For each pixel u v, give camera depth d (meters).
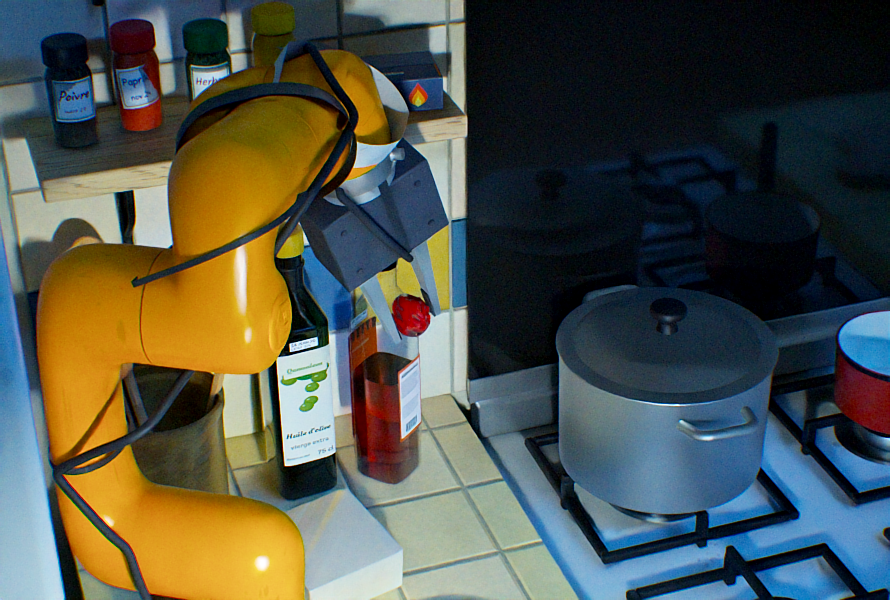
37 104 1.503
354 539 1.537
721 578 1.597
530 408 1.819
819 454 1.757
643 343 1.621
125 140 1.458
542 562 1.574
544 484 1.748
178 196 1.061
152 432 1.488
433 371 1.794
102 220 1.580
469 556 1.583
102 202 1.571
